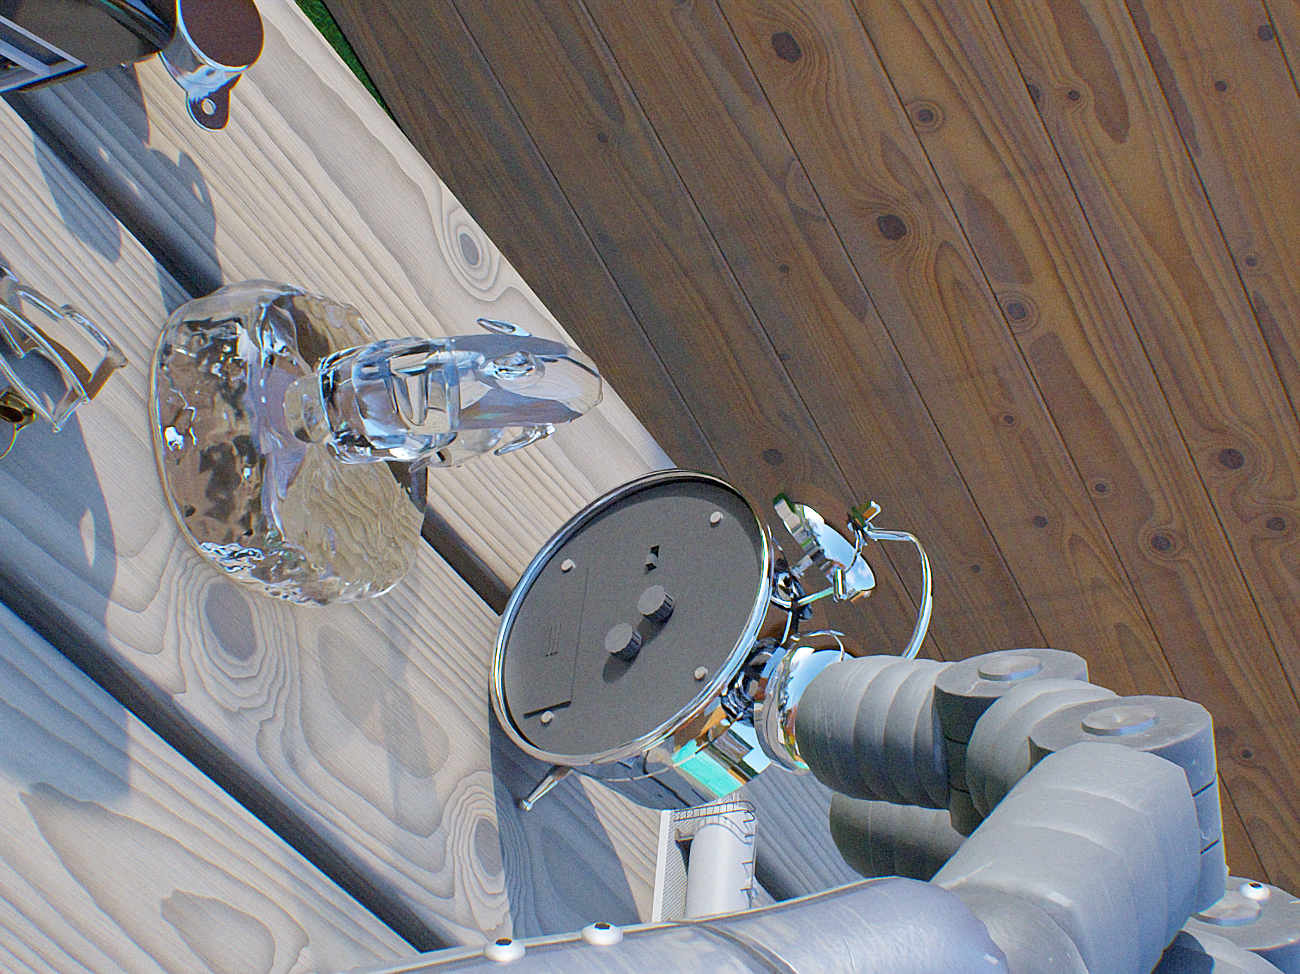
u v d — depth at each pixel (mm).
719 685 1028
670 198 2760
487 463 1131
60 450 882
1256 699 3111
